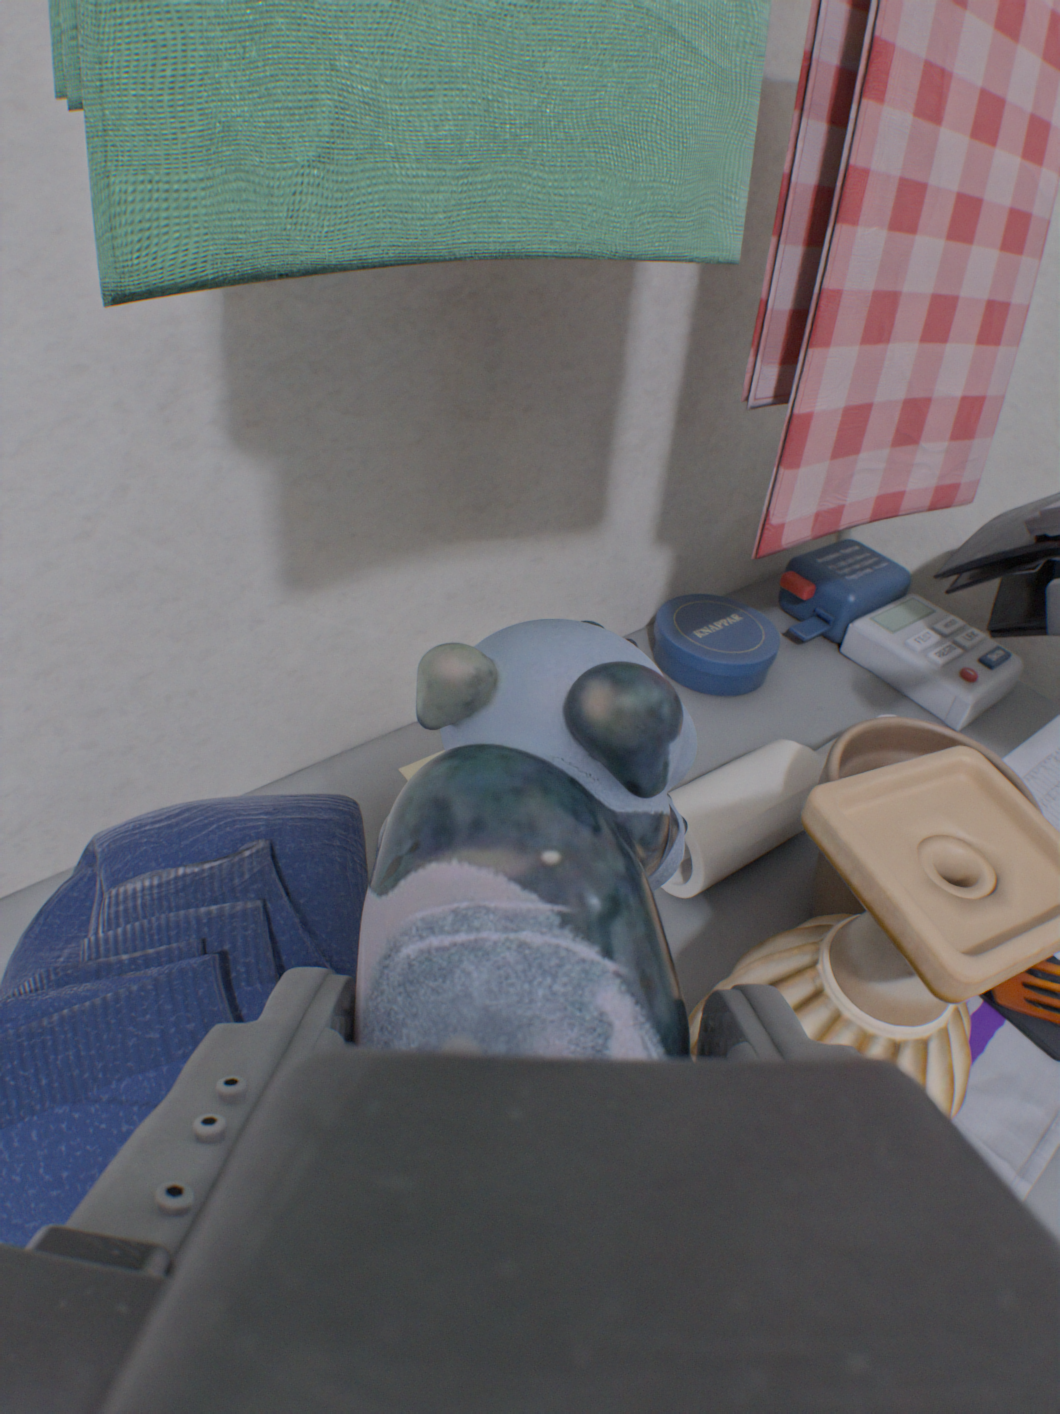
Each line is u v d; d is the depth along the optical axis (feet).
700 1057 0.428
